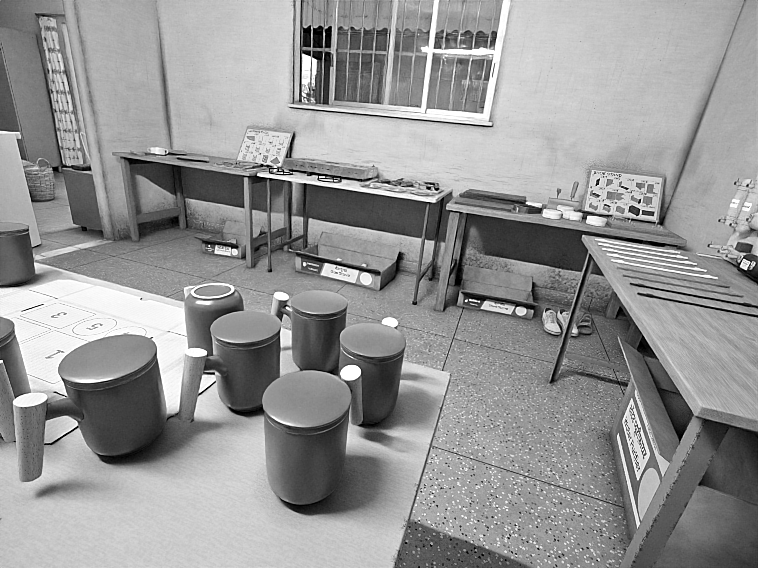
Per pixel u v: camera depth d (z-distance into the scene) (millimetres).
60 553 338
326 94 6194
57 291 782
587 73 2494
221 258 3221
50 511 371
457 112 2858
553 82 2569
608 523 1269
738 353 803
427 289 3023
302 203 3456
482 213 2337
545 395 1887
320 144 3224
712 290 1166
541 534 1210
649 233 2128
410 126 2948
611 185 2557
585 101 2546
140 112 3350
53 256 2912
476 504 1287
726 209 1898
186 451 451
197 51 3305
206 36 3235
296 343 587
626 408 1537
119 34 3051
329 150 3216
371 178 3012
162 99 3526
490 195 2626
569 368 2140
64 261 2845
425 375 639
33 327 653
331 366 602
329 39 5965
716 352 798
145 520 372
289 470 369
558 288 2988
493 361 2131
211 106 3431
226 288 594
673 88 2382
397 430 516
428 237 3186
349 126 3096
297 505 401
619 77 2448
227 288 594
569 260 2897
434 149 2947
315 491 383
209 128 3509
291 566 346
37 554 335
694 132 2419
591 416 1771
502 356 2190
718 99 2216
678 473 705
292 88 3144
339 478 407
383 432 510
